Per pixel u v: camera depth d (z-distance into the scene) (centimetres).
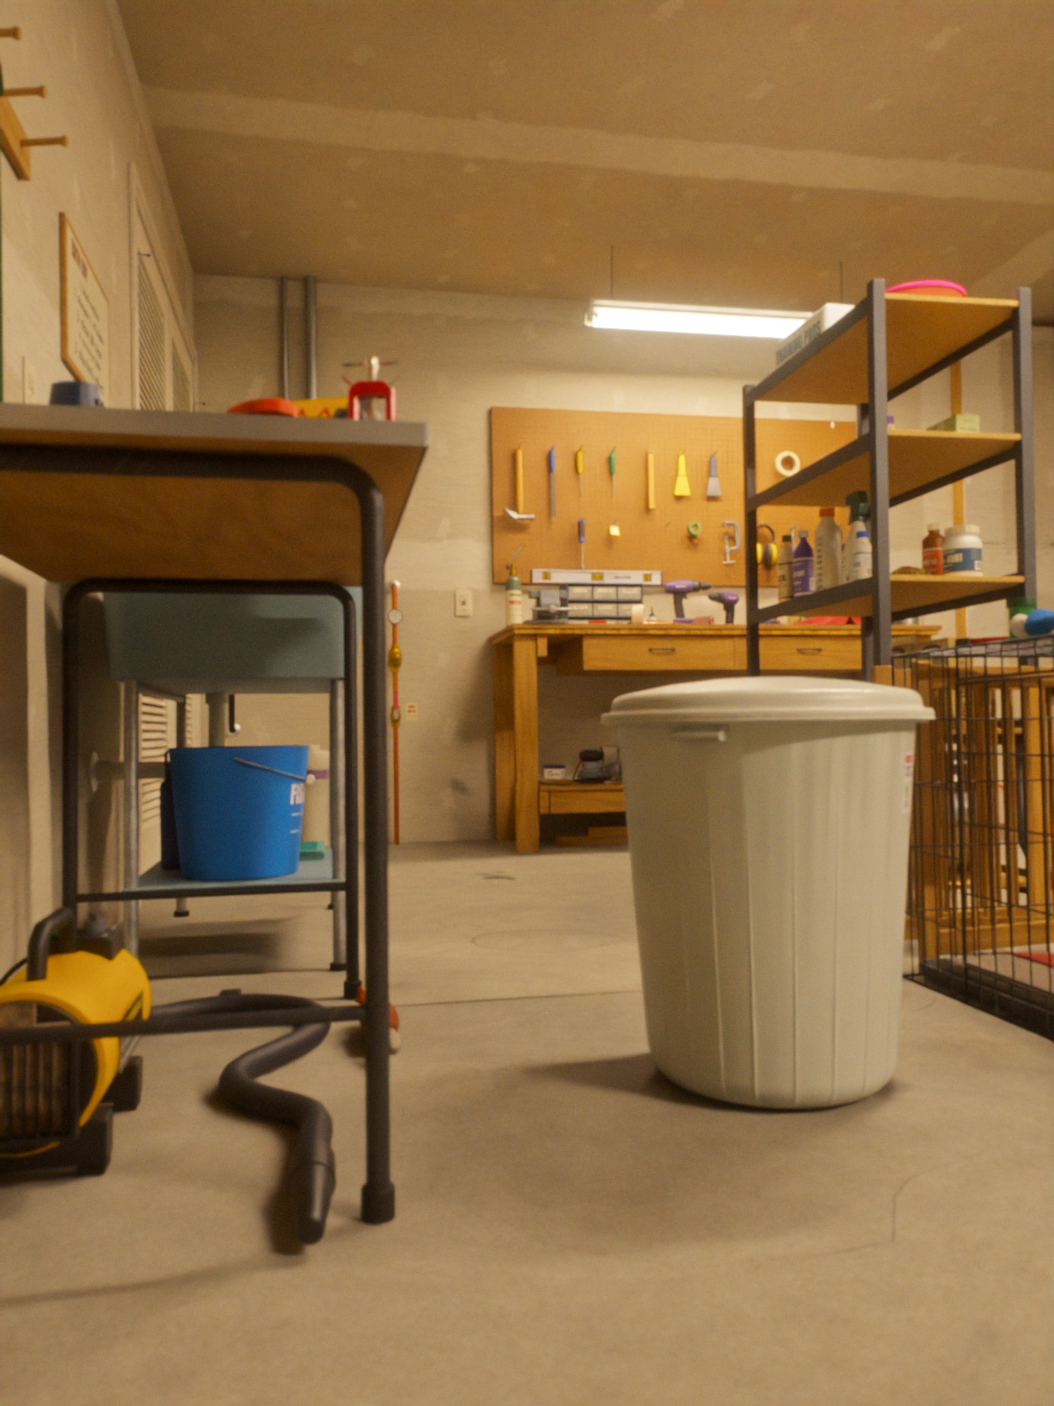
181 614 208.1
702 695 131.1
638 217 409.6
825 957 130.0
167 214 378.5
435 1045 163.0
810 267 456.5
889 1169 115.9
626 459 485.9
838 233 426.0
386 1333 85.7
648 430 488.3
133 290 300.5
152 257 342.9
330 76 320.8
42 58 209.1
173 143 356.0
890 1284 92.4
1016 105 342.3
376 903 105.7
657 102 335.9
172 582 188.7
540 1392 78.0
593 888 321.6
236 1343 84.8
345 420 101.6
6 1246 101.8
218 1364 82.1
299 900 306.7
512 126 347.7
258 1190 112.6
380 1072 105.3
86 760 237.7
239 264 446.1
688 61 316.0
